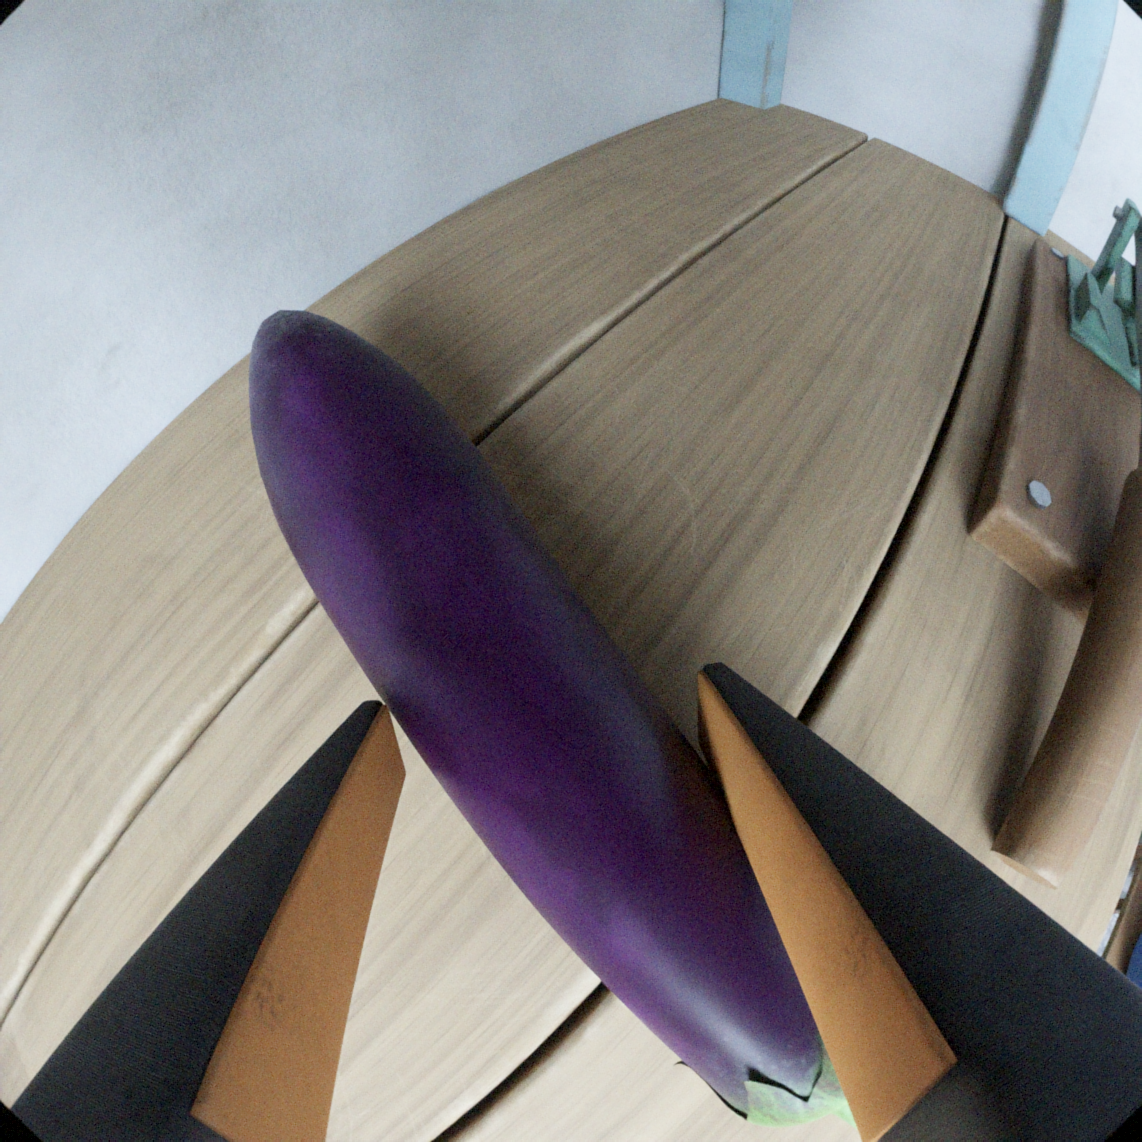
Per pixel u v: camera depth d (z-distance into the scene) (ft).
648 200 0.761
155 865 0.349
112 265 0.415
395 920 0.342
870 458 0.513
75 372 0.445
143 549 0.499
